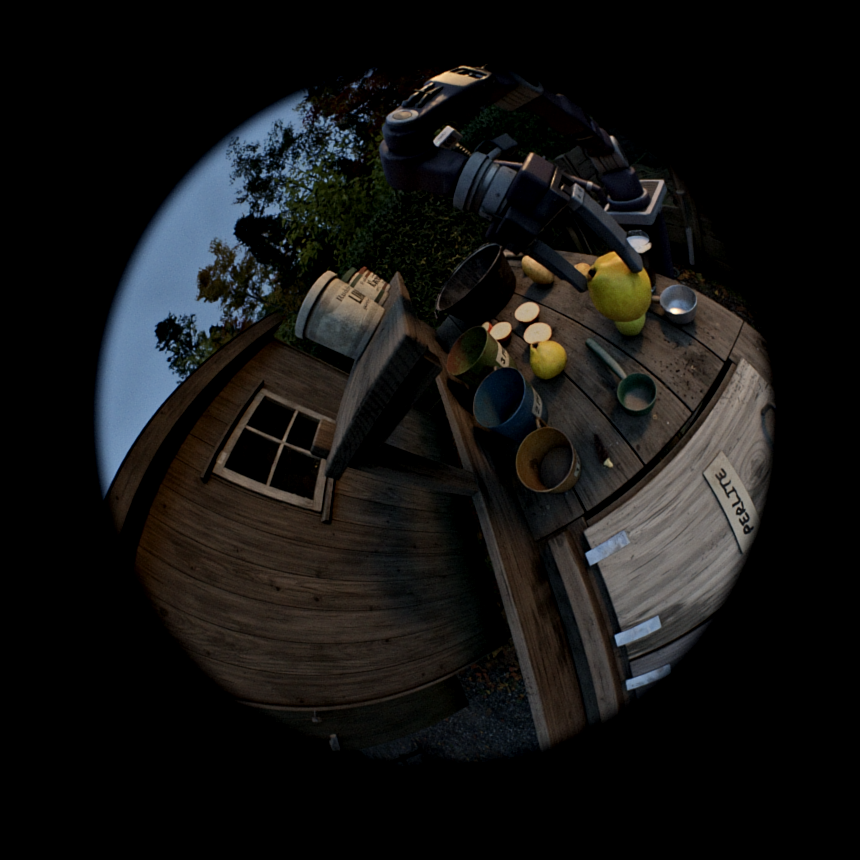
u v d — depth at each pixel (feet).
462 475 1.012
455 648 1.951
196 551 0.850
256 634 0.768
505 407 1.553
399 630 1.861
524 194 0.306
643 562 0.441
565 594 0.703
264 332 3.255
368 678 1.071
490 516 0.920
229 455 1.861
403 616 2.070
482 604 2.912
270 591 1.279
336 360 6.109
